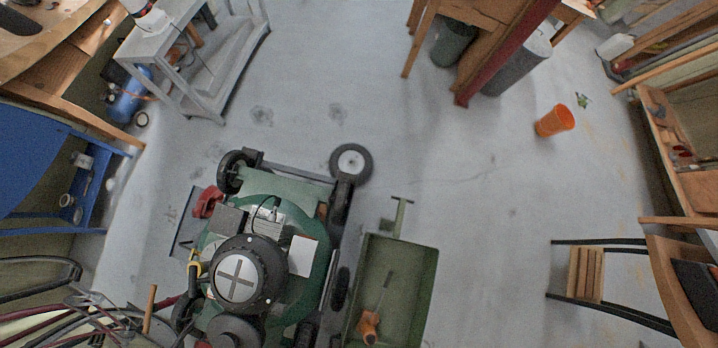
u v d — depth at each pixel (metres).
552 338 1.195
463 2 1.006
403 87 1.671
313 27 1.814
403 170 1.486
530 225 1.421
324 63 1.702
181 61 1.656
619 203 1.513
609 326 1.209
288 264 0.568
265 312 0.584
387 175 1.471
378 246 1.054
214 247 0.603
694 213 1.255
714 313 0.597
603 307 0.827
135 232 1.279
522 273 1.327
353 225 1.374
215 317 0.484
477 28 1.450
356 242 1.347
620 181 1.580
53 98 0.719
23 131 0.703
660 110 1.519
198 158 1.444
